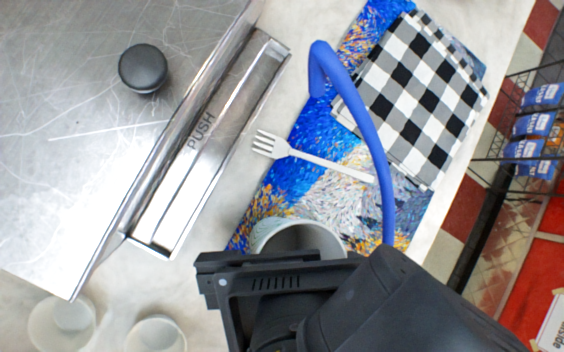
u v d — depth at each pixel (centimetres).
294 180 36.5
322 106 37.2
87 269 15.9
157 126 16.8
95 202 16.0
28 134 15.1
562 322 100.2
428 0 41.5
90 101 15.9
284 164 36.2
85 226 15.9
